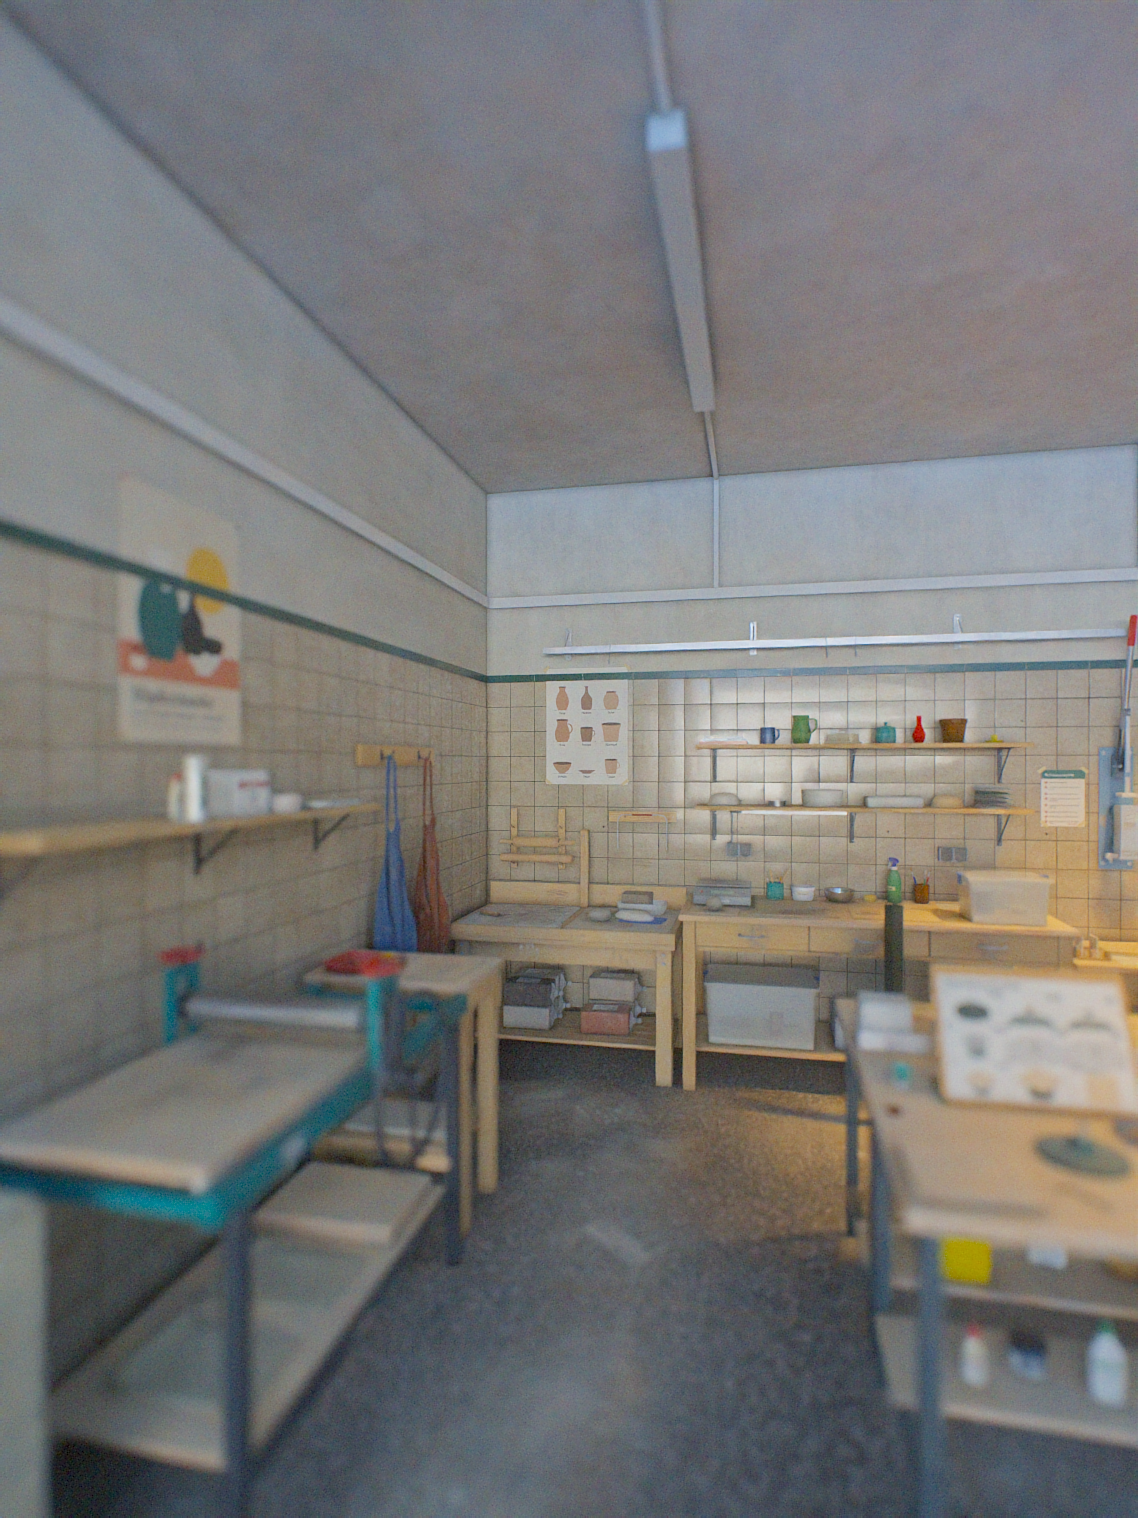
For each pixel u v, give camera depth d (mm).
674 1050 4582
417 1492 1805
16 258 1810
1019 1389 1844
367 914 3450
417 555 3895
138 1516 1748
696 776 4703
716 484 4644
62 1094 1932
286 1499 1788
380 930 3415
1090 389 3582
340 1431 1970
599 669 4823
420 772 3994
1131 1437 1721
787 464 4480
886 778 4475
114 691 2088
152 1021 2220
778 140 2149
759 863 4628
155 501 2227
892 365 3365
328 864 3135
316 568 3047
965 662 4383
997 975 2084
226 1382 1519
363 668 3413
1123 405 3742
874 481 4480
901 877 4460
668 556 4731
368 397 3454
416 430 3943
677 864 4730
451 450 4277
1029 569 4311
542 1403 2056
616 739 4803
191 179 2291
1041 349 3235
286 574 2852
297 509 2920
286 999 2114
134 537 2152
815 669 4551
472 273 2732
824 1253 2684
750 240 2560
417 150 2183
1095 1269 2281
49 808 1896
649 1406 2046
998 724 4349
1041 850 4306
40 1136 1588
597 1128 3604
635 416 3859
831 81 1963
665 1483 1827
